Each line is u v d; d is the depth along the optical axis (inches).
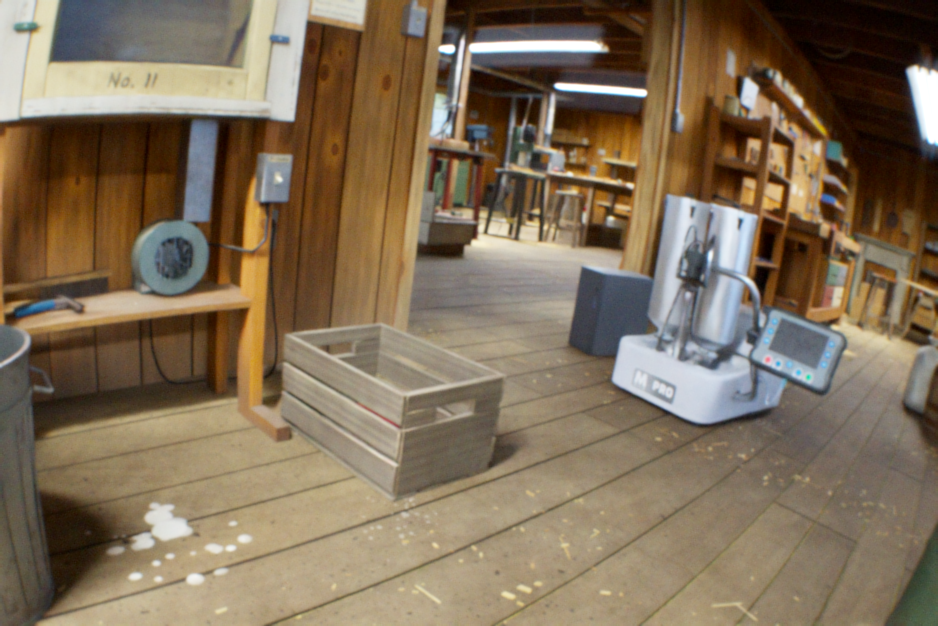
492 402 55.53
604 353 101.92
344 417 54.62
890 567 46.37
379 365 68.46
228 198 61.10
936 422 84.44
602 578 44.36
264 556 43.01
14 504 29.04
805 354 60.37
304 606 38.42
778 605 41.44
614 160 390.99
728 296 71.35
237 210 68.75
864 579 44.60
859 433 82.83
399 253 86.67
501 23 248.91
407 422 49.44
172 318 68.52
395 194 82.37
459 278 153.96
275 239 71.40
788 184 138.42
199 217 55.41
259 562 42.06
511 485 56.77
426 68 76.40
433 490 54.48
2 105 35.53
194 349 71.85
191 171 53.00
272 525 46.55
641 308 101.16
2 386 26.73
